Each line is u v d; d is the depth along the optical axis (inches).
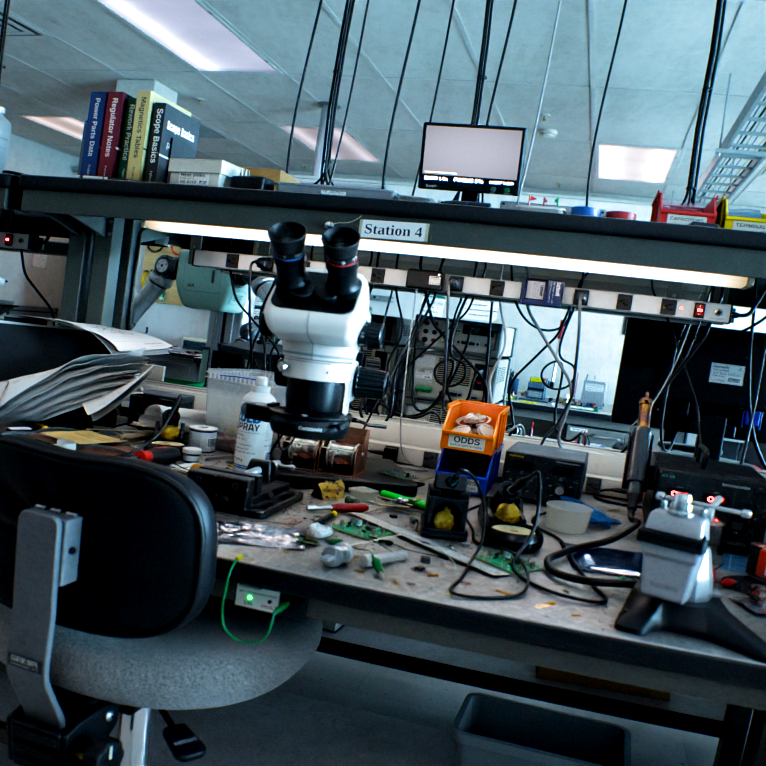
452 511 48.53
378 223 59.76
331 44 165.00
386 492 55.39
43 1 155.73
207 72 194.23
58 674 37.66
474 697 65.84
